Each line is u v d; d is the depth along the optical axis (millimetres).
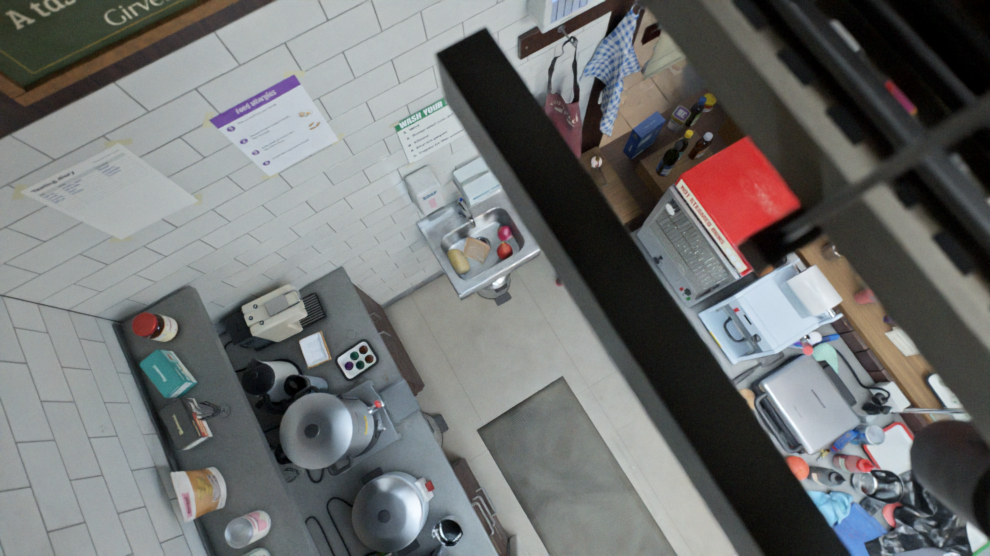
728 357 2080
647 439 2895
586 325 3050
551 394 2961
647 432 2903
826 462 1999
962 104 333
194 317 1669
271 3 1006
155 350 1571
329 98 1314
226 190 1412
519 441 2908
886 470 1881
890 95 349
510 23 1435
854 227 305
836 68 346
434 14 1256
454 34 1354
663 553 2756
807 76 359
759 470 363
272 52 1103
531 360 3013
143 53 955
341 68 1247
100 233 1300
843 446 1969
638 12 1589
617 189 2471
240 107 1185
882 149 340
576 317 3063
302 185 1578
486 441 2913
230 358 2160
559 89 1909
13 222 1132
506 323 3067
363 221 1993
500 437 2916
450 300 3109
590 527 2796
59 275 1353
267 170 1428
